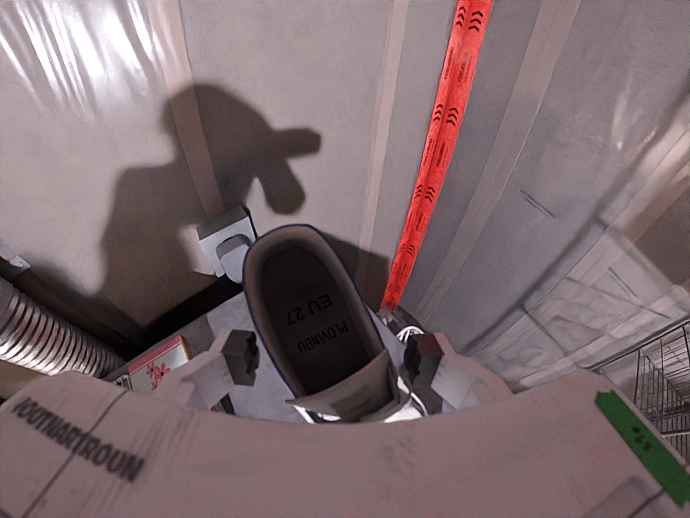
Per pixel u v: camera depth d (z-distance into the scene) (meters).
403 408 0.082
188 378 0.058
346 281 0.097
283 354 0.109
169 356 0.243
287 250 0.124
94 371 0.234
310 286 0.124
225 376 0.074
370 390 0.077
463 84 0.487
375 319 0.386
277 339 0.111
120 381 0.240
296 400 0.070
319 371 0.117
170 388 0.050
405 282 1.197
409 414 0.085
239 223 0.382
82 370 0.210
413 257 1.058
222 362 0.072
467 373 0.073
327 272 0.125
